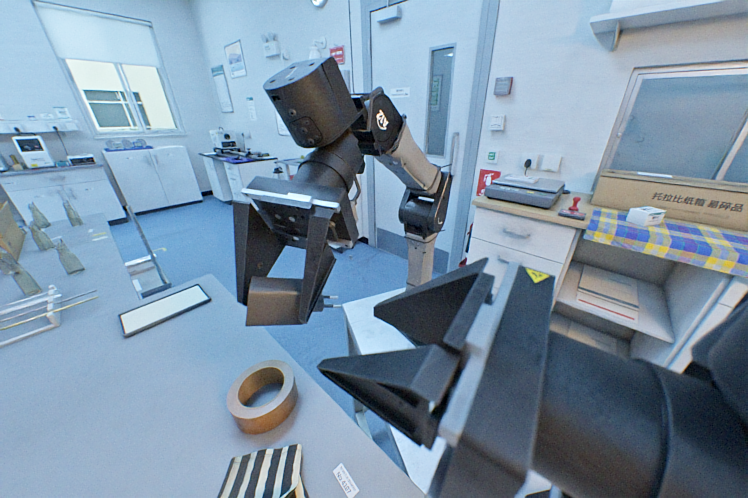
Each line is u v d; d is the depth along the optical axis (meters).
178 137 4.142
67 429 0.426
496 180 1.336
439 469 0.106
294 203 0.215
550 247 1.150
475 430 0.070
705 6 0.886
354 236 0.269
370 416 1.242
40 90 3.037
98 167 3.113
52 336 0.608
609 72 1.224
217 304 0.717
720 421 0.073
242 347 0.584
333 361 0.144
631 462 0.075
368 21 1.960
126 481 0.366
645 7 0.955
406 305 0.175
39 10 2.894
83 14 3.130
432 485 0.102
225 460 0.390
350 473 0.377
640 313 1.141
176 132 4.139
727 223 0.957
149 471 0.377
